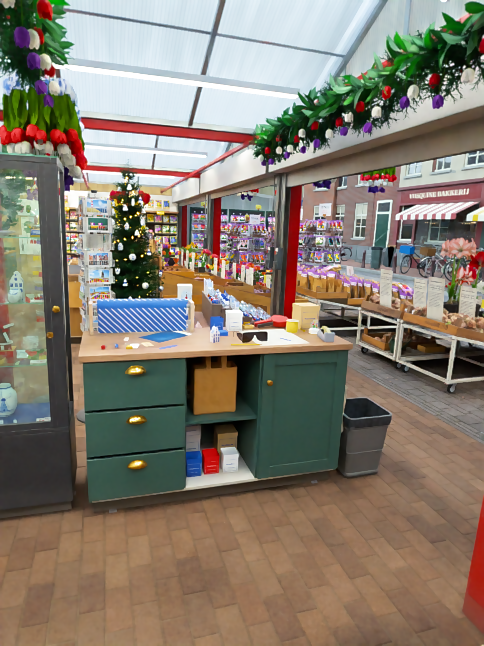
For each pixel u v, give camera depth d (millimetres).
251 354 2525
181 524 2273
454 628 1713
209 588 1871
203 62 3373
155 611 1746
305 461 2593
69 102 2297
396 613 1779
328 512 2417
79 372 4546
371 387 4428
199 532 2219
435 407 3967
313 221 9231
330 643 1634
